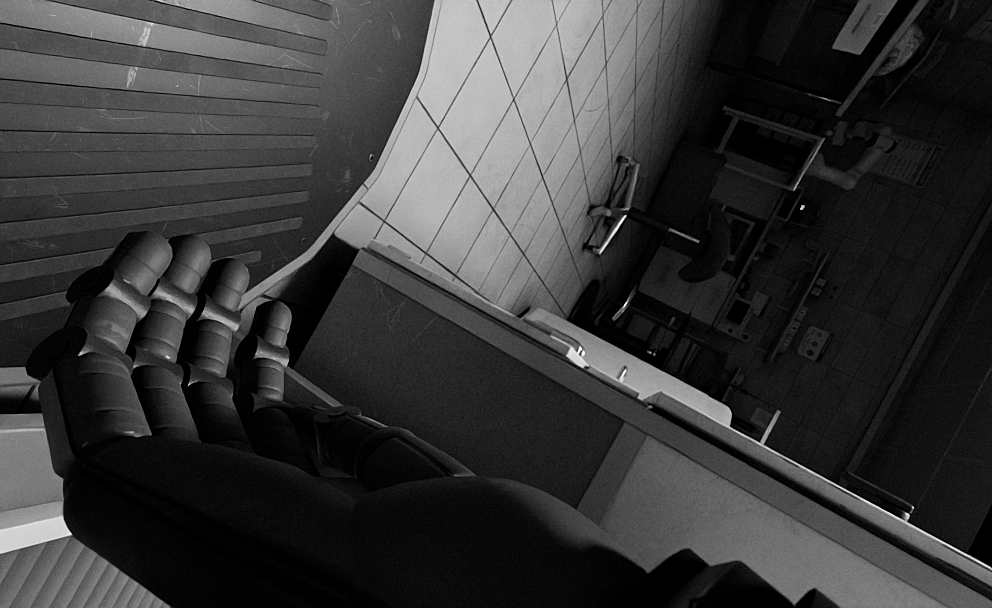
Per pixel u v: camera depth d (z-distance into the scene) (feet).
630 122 6.933
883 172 15.510
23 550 1.163
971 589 1.678
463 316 2.349
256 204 1.173
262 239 1.244
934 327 14.425
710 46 9.325
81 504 0.230
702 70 9.768
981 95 14.582
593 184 6.782
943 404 12.515
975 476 10.283
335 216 1.437
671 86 8.083
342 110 1.272
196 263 0.440
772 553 1.848
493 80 3.367
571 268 8.001
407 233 3.344
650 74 6.664
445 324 2.377
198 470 0.222
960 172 14.999
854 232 15.442
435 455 0.362
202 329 0.460
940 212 14.935
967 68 14.056
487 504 0.198
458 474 0.336
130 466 0.234
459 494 0.202
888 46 7.400
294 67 1.095
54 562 1.218
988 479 9.928
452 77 2.961
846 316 15.066
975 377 11.914
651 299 15.520
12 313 0.852
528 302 6.743
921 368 14.320
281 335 0.527
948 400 12.412
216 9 0.905
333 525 0.193
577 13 3.974
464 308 2.356
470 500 0.199
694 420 2.023
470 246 4.304
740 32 11.638
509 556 0.178
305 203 1.312
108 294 0.338
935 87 15.050
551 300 7.845
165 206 0.990
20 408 1.738
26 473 1.104
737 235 15.965
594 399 2.117
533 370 2.221
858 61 8.017
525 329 2.277
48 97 0.760
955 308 14.381
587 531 0.214
